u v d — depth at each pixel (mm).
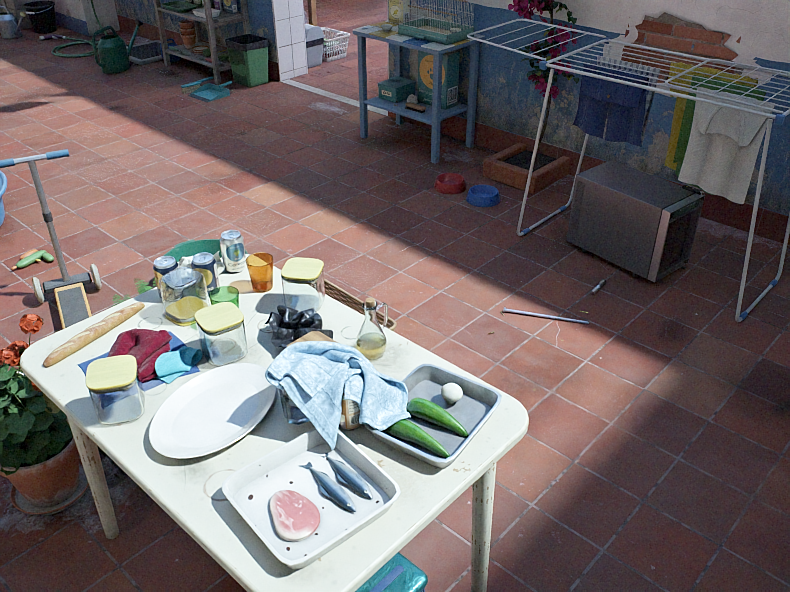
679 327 3092
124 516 2272
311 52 6151
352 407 1546
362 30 4491
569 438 2548
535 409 2672
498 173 4276
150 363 1739
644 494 2339
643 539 2195
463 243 3698
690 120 3113
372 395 1533
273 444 1556
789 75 3035
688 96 2813
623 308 3212
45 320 3150
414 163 4542
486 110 4619
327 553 1327
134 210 4016
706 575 2091
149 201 4108
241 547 1339
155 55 6457
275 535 1356
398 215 3956
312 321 1838
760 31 3361
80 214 3978
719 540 2190
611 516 2266
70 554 2157
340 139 4875
